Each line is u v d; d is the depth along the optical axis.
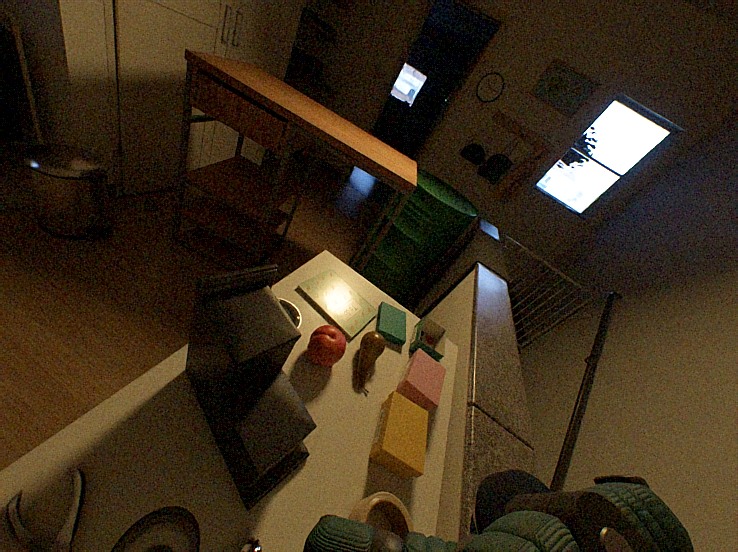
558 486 1.385
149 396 0.397
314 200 2.760
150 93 1.397
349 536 0.067
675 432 1.165
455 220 1.628
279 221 1.739
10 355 0.887
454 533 0.444
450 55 6.797
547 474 1.532
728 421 1.049
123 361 1.018
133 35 1.197
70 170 1.099
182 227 1.650
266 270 0.378
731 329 1.225
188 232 1.558
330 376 0.560
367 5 2.711
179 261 1.460
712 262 1.488
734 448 0.992
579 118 2.429
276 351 0.331
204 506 0.342
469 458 0.509
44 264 1.136
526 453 0.578
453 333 1.035
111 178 1.506
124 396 0.384
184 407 0.407
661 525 0.051
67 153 1.136
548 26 2.277
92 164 1.172
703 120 2.148
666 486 1.083
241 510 0.355
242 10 1.519
